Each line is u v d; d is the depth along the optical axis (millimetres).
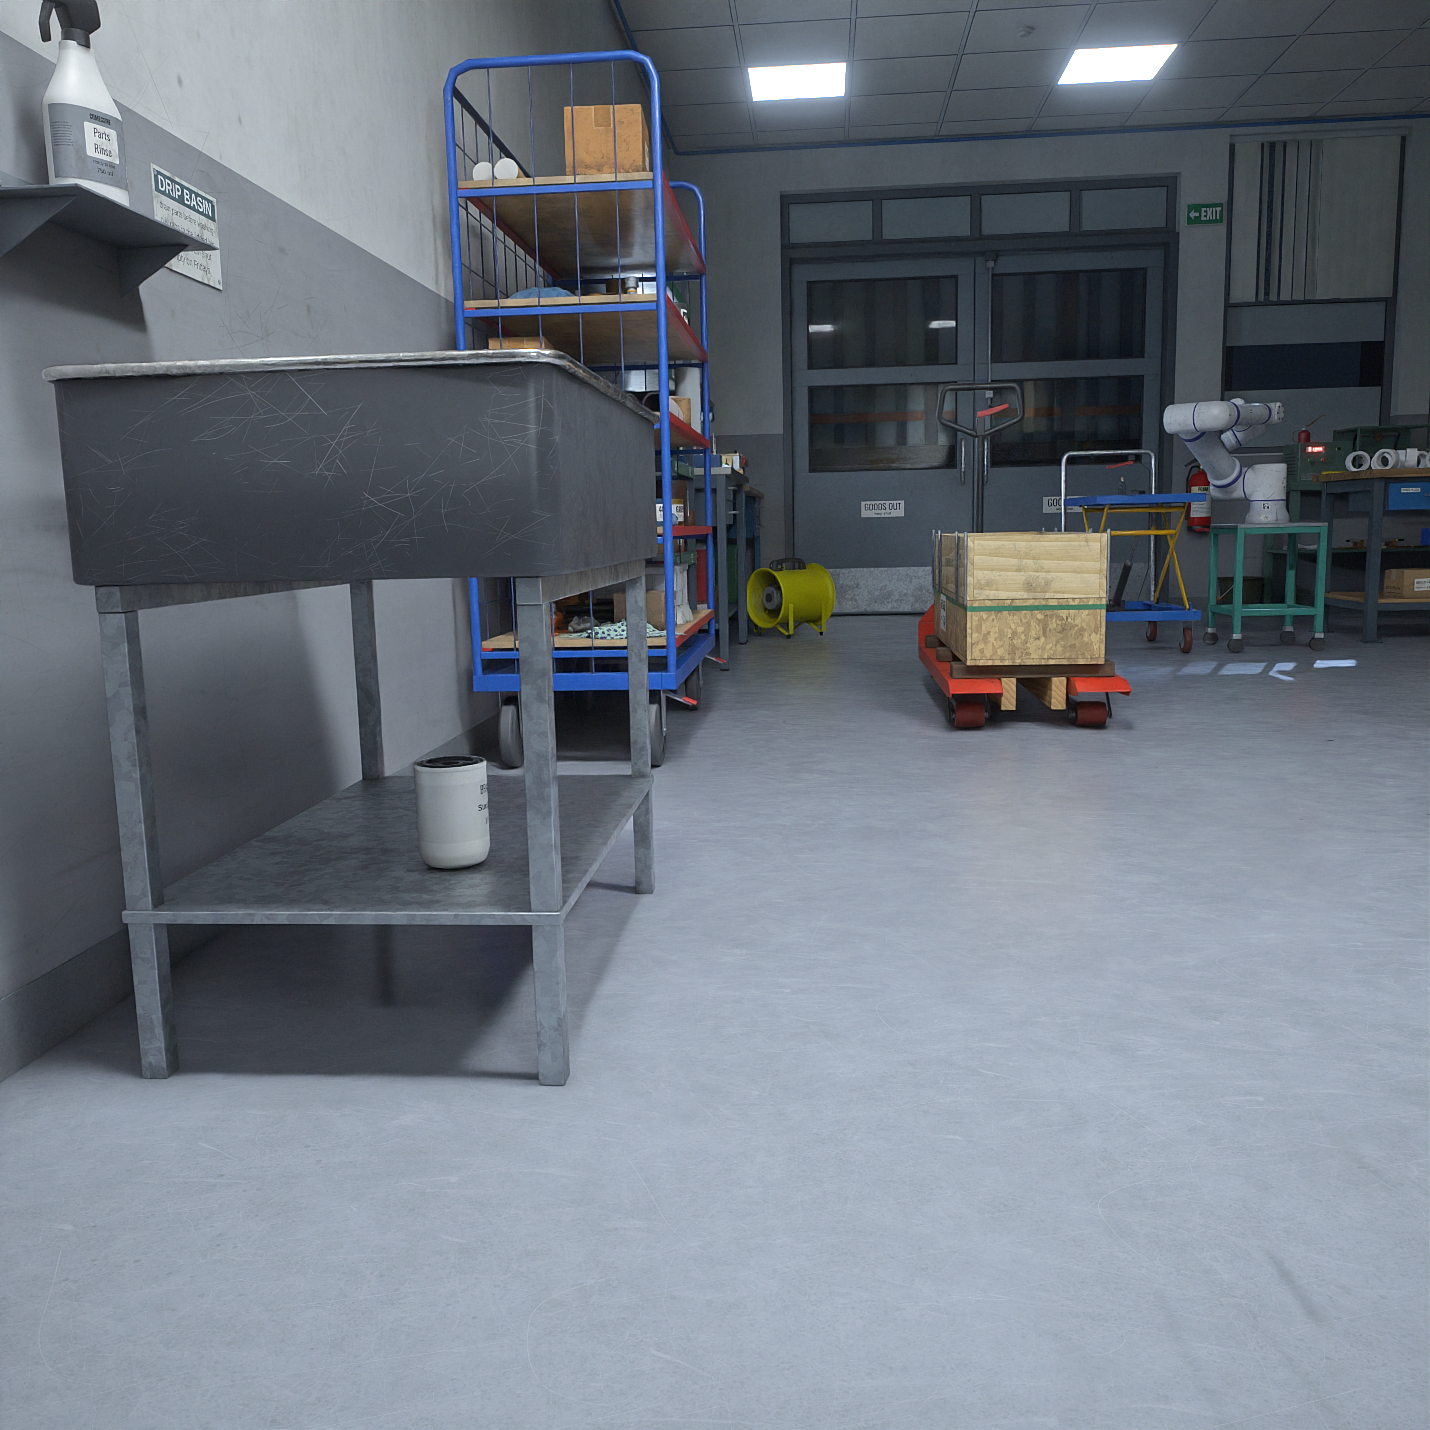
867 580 9074
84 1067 1601
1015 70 7269
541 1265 1145
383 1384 990
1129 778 3219
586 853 1748
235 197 2220
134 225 1711
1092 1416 936
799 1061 1568
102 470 1425
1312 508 8616
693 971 1895
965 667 3991
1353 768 3277
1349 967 1846
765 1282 1111
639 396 3832
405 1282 1124
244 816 2229
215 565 1430
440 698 3375
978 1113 1419
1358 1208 1207
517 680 3456
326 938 2092
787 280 8690
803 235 8755
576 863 1697
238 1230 1215
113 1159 1361
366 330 2853
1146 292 8625
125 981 1841
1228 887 2257
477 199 3384
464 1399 971
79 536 1439
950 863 2459
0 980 1567
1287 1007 1702
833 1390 971
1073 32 6722
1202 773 3259
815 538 9063
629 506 1909
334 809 2068
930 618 5130
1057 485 8863
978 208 8606
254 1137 1403
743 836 2713
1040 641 3924
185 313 2041
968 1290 1093
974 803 2976
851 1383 978
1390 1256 1128
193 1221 1233
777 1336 1037
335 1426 945
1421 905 2128
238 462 1410
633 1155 1342
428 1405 965
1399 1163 1288
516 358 1356
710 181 8634
